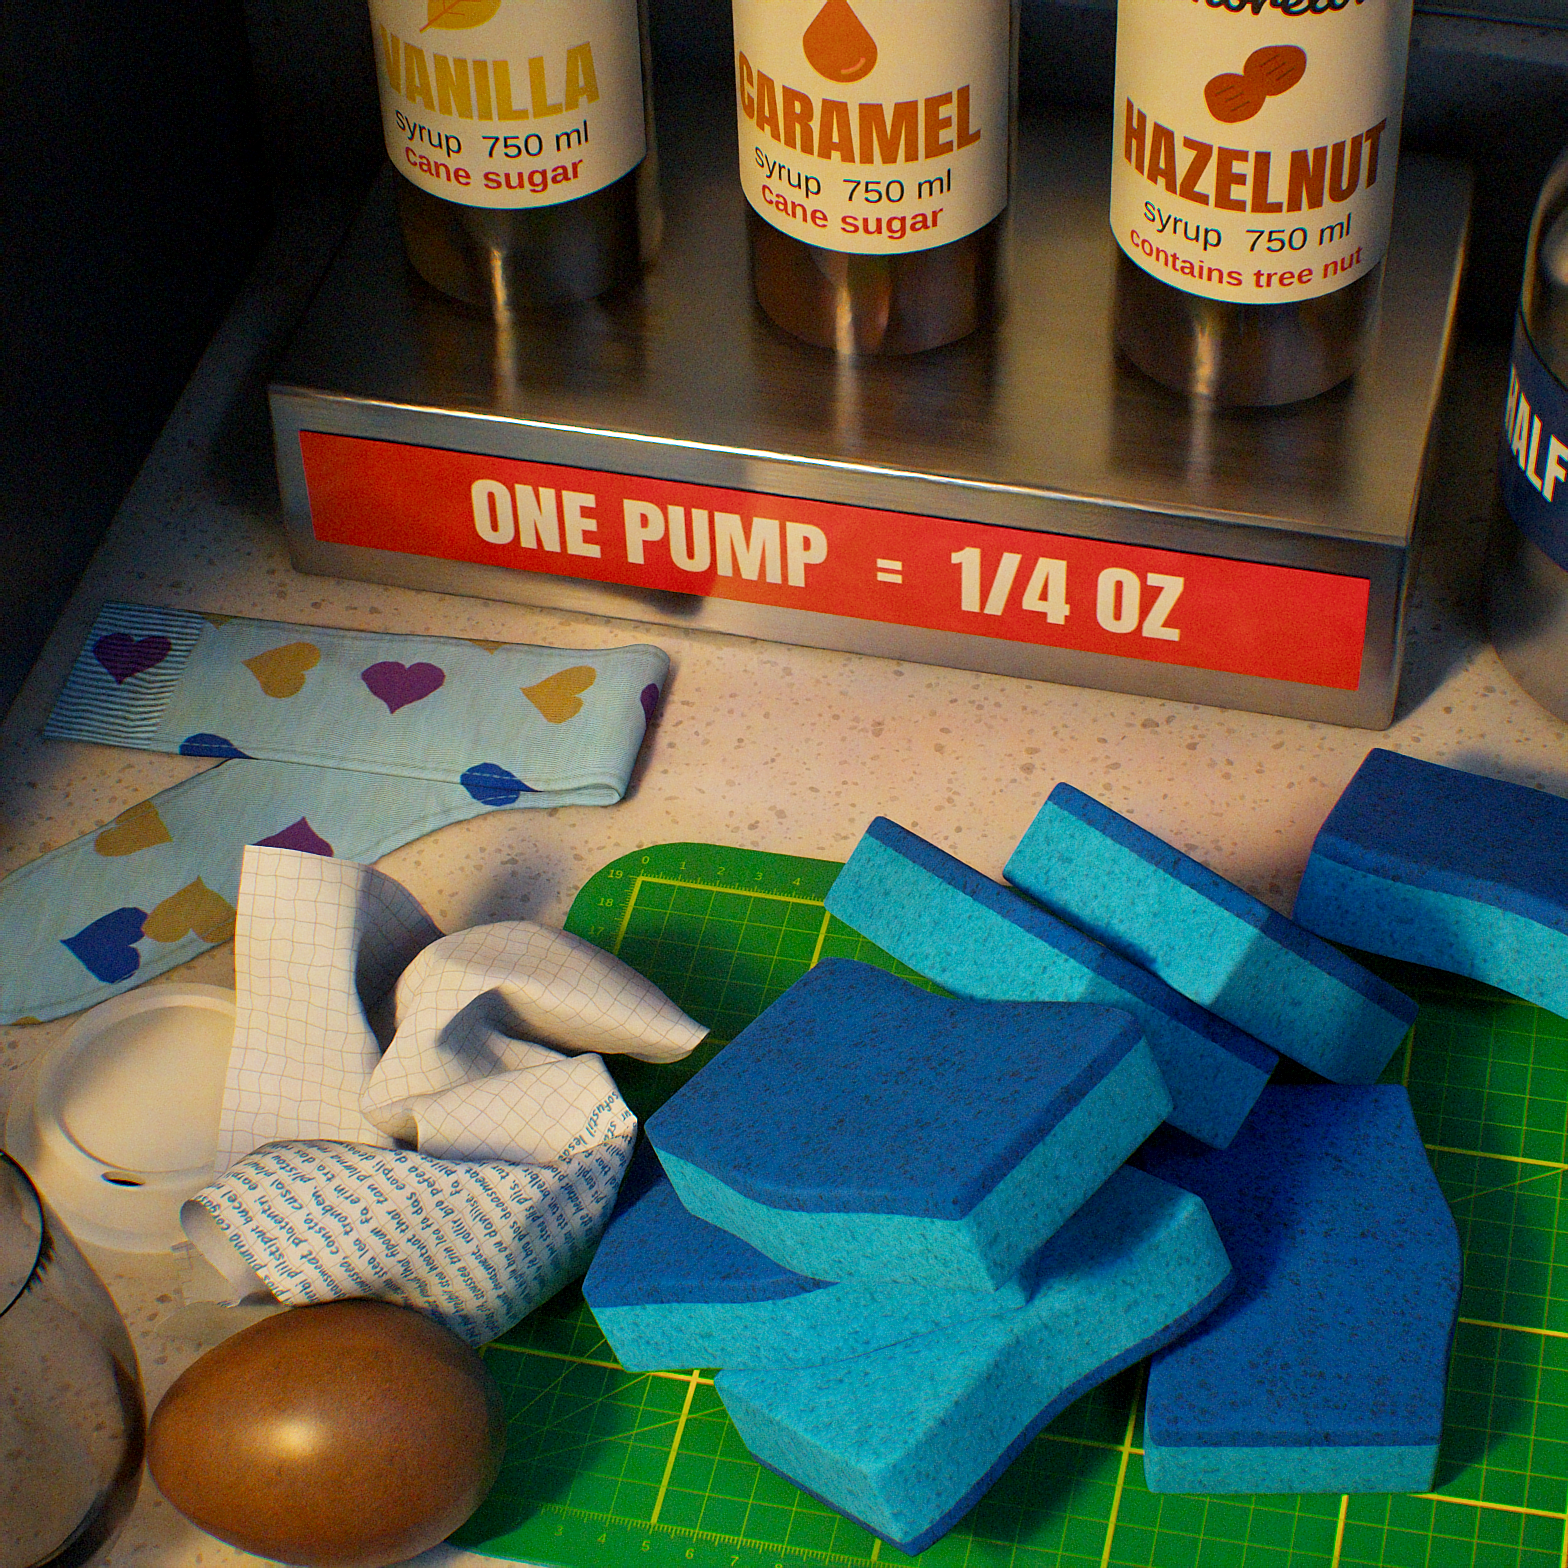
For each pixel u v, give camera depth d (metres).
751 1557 0.819
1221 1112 0.843
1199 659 0.989
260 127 1.113
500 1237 0.815
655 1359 0.831
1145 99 0.924
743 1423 0.823
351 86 1.149
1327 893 0.896
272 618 1.038
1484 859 0.898
